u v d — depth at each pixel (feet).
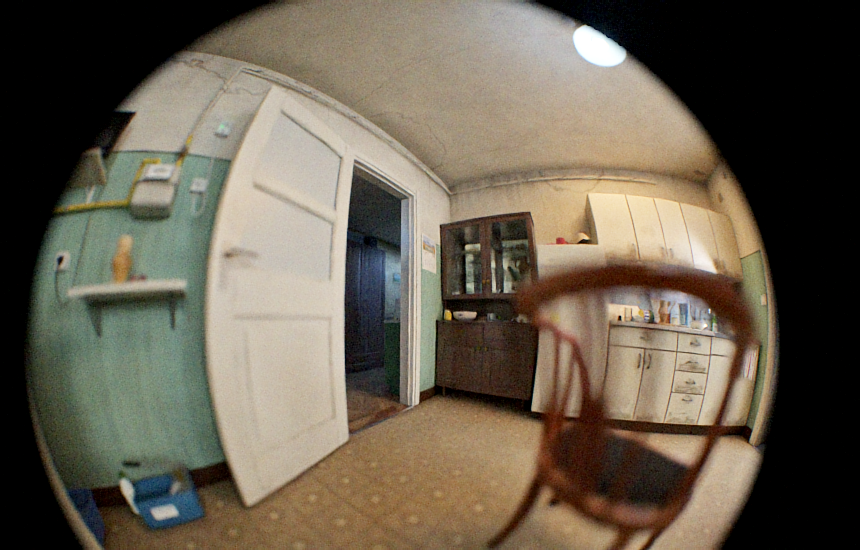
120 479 0.968
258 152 1.863
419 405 6.866
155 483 1.466
